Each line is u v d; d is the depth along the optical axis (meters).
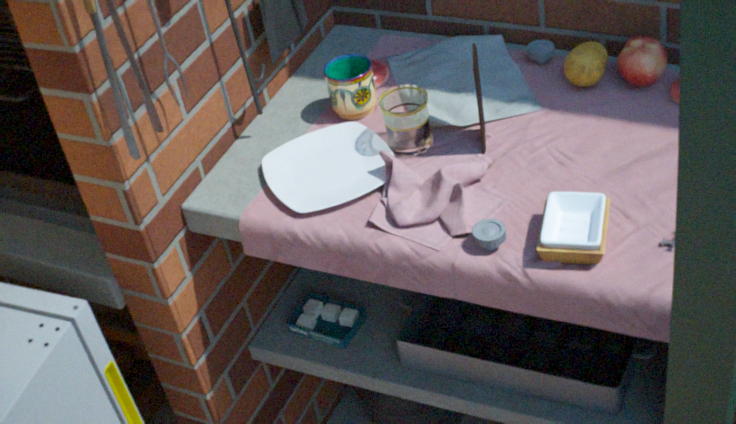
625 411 1.814
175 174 1.762
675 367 1.139
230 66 1.857
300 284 2.186
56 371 1.642
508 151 1.766
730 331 1.069
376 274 1.663
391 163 1.744
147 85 1.651
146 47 1.631
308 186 1.759
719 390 1.133
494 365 1.854
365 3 2.117
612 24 1.907
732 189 0.954
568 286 1.516
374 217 1.665
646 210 1.606
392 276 1.650
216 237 1.910
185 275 1.839
